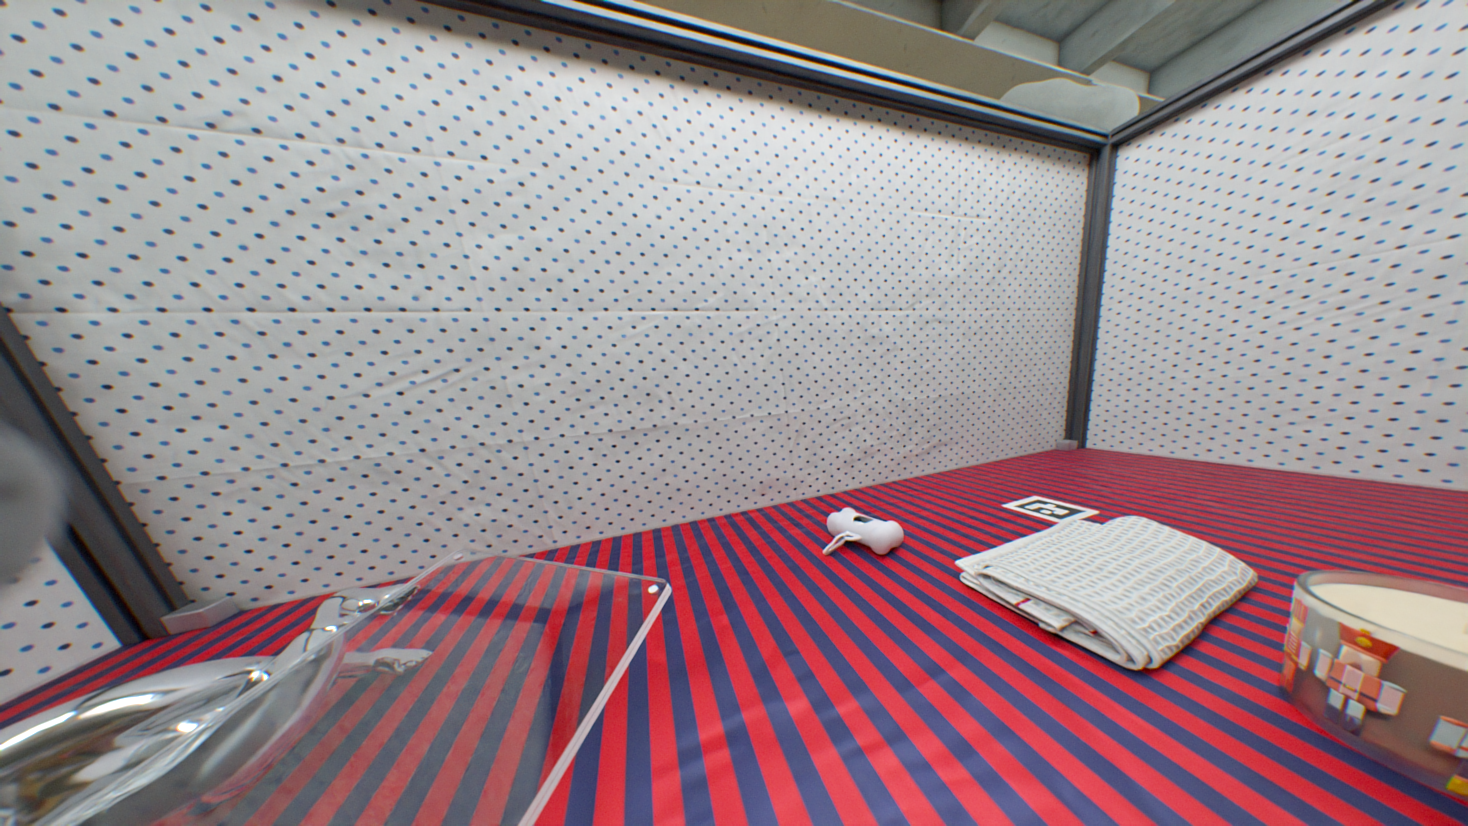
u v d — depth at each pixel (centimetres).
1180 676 20.9
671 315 45.7
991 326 65.2
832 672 23.1
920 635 25.8
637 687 23.1
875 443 61.1
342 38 31.6
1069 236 67.7
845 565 36.3
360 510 38.5
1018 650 23.7
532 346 41.1
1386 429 45.9
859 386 57.8
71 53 27.1
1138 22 110.7
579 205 40.0
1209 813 14.6
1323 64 44.9
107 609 31.4
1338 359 48.1
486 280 38.5
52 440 29.1
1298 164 47.9
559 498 45.3
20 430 27.9
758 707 21.0
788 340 51.9
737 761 18.0
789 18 98.7
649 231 43.0
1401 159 41.8
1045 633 25.0
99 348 30.3
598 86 38.6
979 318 63.8
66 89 27.3
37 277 28.5
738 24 99.3
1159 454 66.9
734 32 39.5
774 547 41.6
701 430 50.0
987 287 63.1
